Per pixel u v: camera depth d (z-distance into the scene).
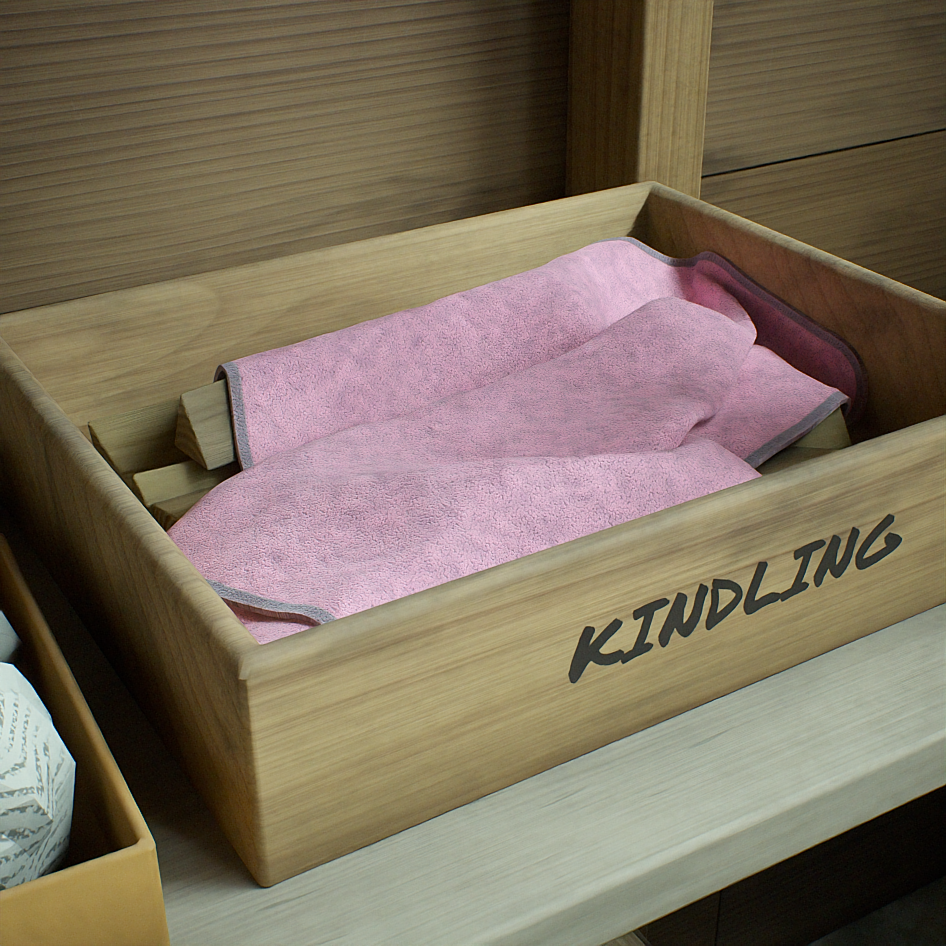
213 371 0.624
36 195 0.699
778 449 0.557
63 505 0.492
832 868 1.317
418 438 0.546
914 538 0.497
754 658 0.477
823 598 0.483
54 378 0.587
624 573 0.426
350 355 0.581
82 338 0.586
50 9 0.666
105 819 0.406
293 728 0.383
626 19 0.749
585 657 0.432
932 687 0.481
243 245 0.765
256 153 0.747
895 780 0.457
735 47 0.873
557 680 0.430
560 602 0.417
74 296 0.730
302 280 0.629
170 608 0.407
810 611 0.482
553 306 0.621
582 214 0.695
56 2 0.666
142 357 0.604
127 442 0.579
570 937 0.405
